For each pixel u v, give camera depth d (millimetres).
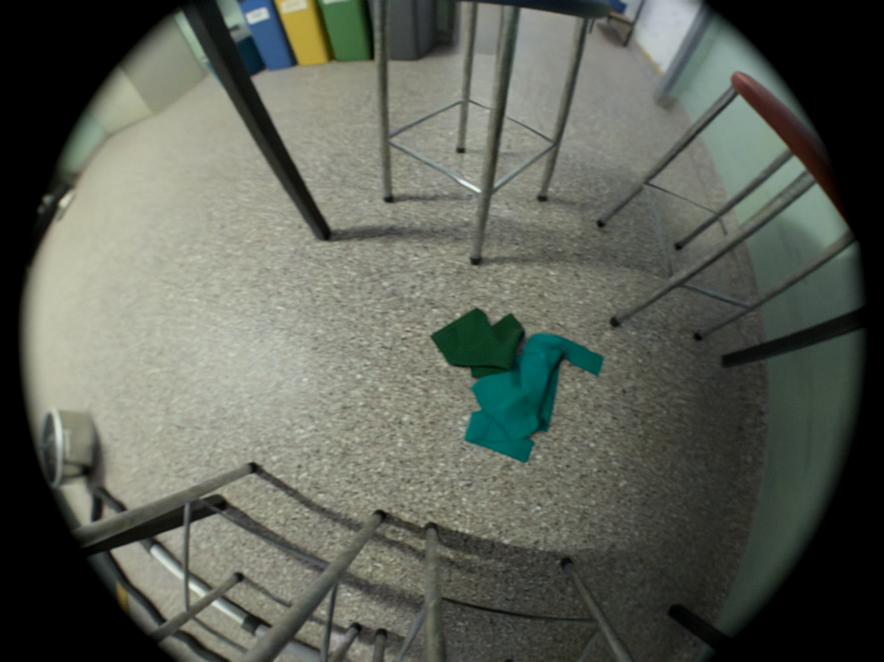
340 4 605
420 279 525
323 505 398
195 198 625
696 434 430
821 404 220
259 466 412
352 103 746
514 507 403
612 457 425
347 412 449
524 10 1488
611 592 337
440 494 410
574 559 367
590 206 597
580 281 530
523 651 303
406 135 671
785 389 320
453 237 556
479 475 420
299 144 674
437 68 845
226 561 343
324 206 586
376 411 451
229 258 546
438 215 574
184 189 646
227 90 200
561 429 443
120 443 393
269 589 333
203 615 283
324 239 544
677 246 561
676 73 675
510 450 430
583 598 255
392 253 543
